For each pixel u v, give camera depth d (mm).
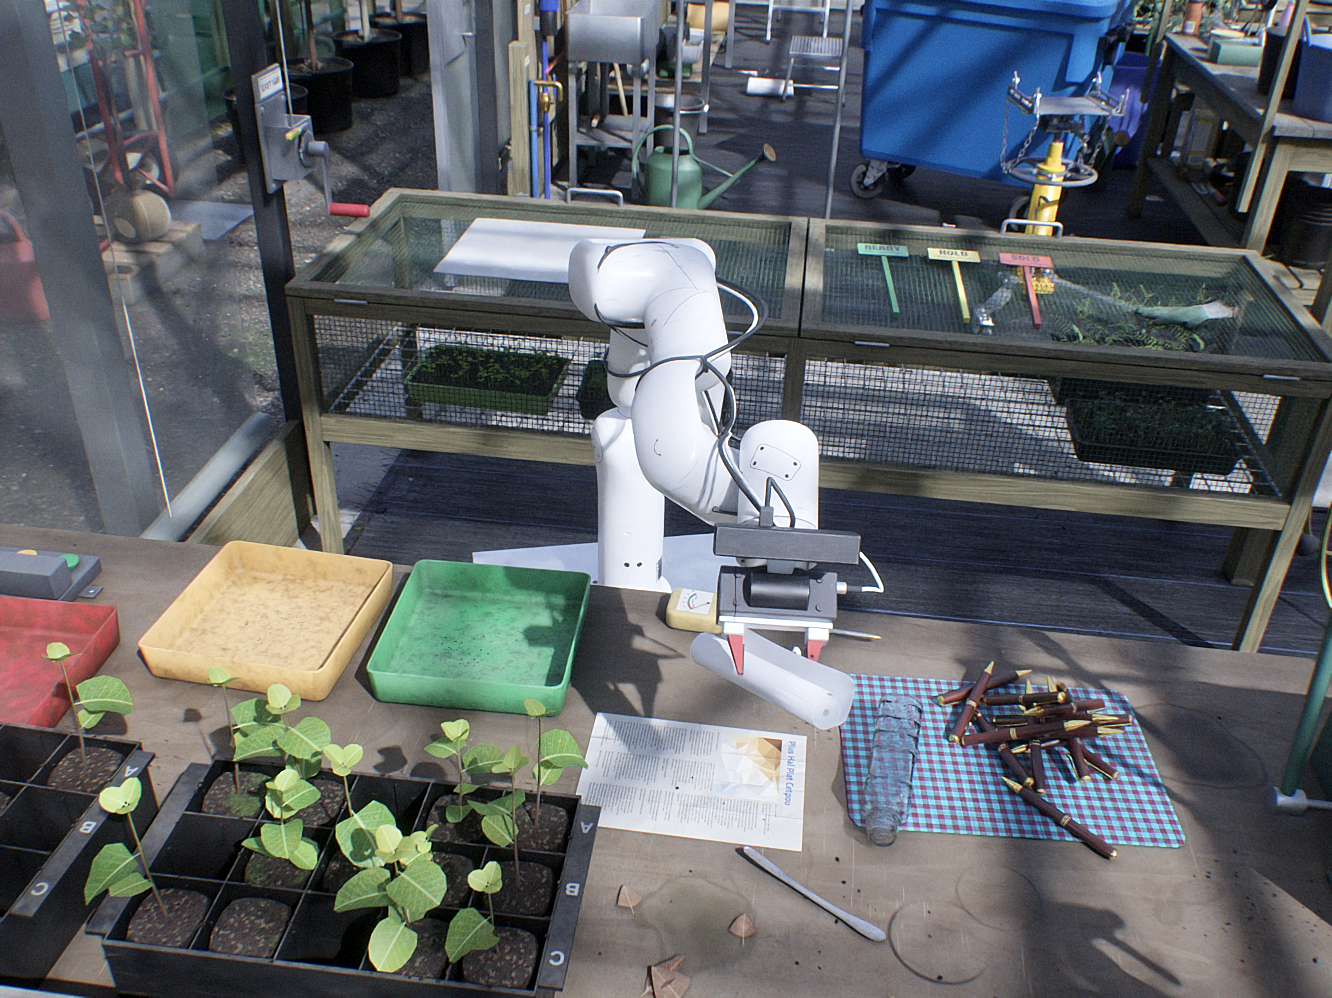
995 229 5490
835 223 3080
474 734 1324
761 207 5657
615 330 1449
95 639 1370
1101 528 3333
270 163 2723
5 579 1461
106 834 1116
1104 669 1455
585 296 1283
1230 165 5375
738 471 1079
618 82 6265
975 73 5206
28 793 1108
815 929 1116
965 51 5184
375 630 1475
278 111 2739
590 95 5971
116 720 1325
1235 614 3010
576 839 1071
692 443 1104
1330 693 1429
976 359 2487
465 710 1357
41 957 1037
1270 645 2906
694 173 5367
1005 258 2880
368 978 946
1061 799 1265
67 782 1119
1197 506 2597
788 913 1131
